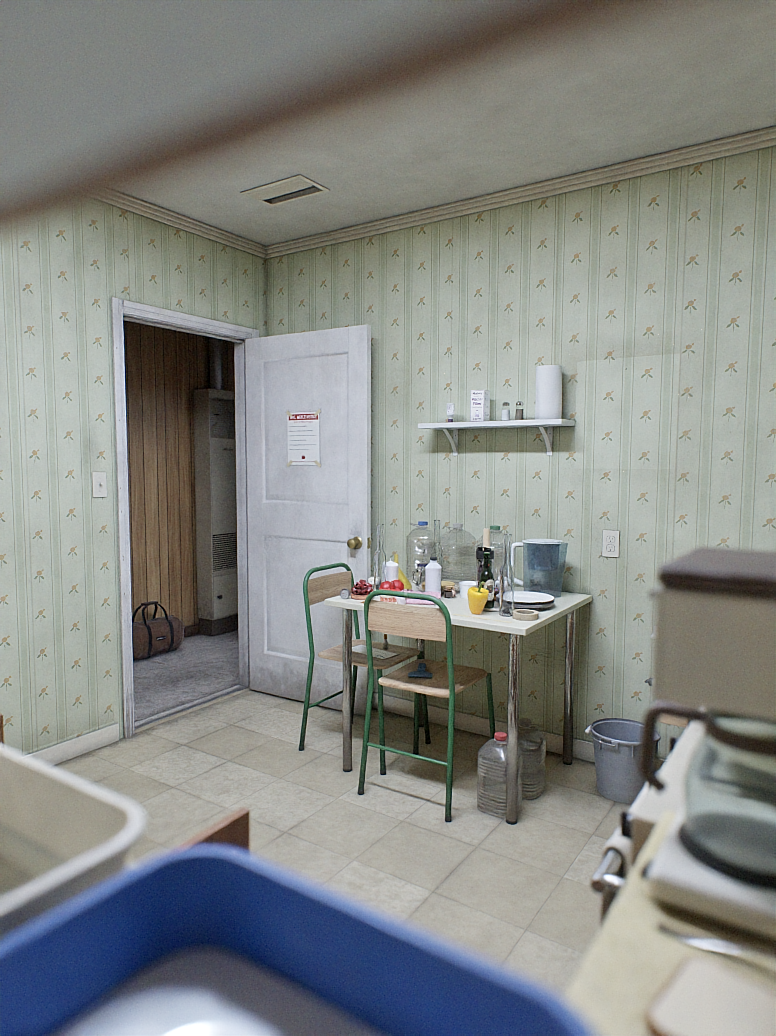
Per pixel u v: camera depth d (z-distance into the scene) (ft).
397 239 11.418
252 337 12.821
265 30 0.372
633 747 8.729
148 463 16.046
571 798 9.033
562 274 9.925
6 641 9.362
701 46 6.696
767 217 8.477
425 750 10.506
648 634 9.589
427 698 11.688
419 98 7.635
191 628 17.291
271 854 7.729
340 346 11.560
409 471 11.587
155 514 16.276
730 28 6.424
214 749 10.526
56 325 9.725
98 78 0.420
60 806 2.078
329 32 0.374
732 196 8.671
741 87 7.424
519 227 10.237
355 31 0.373
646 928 2.066
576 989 1.827
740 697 1.982
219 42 0.383
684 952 1.967
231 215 11.270
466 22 0.371
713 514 9.028
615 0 0.354
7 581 9.333
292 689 12.638
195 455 17.118
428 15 0.359
